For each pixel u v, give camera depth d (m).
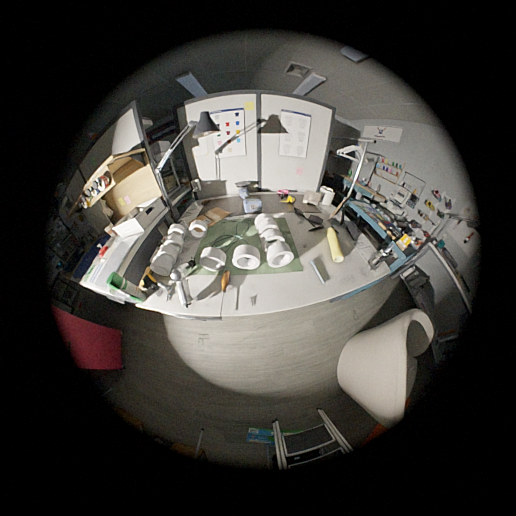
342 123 1.474
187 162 0.705
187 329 0.805
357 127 1.259
